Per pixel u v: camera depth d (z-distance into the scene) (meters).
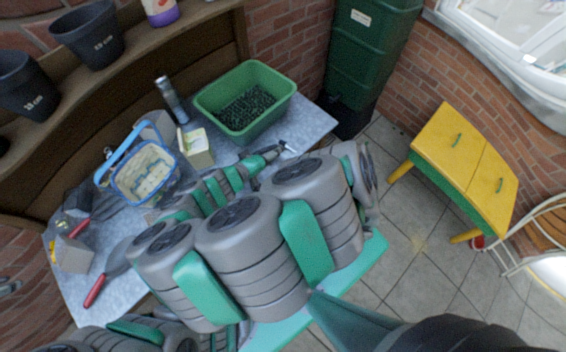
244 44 0.813
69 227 0.626
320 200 0.193
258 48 0.954
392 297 1.345
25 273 0.662
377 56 1.044
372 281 1.386
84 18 0.346
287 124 0.785
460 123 1.236
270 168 0.719
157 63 0.634
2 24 0.306
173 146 0.746
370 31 0.954
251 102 0.810
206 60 0.770
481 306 1.277
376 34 0.943
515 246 1.406
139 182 0.670
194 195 0.413
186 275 0.170
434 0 0.859
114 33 0.369
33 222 0.548
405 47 1.297
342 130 1.696
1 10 0.298
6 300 0.670
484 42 0.830
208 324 0.199
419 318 1.285
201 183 0.454
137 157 0.624
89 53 0.351
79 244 0.568
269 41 0.968
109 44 0.374
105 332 0.197
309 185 0.188
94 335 0.183
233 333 0.435
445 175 1.105
